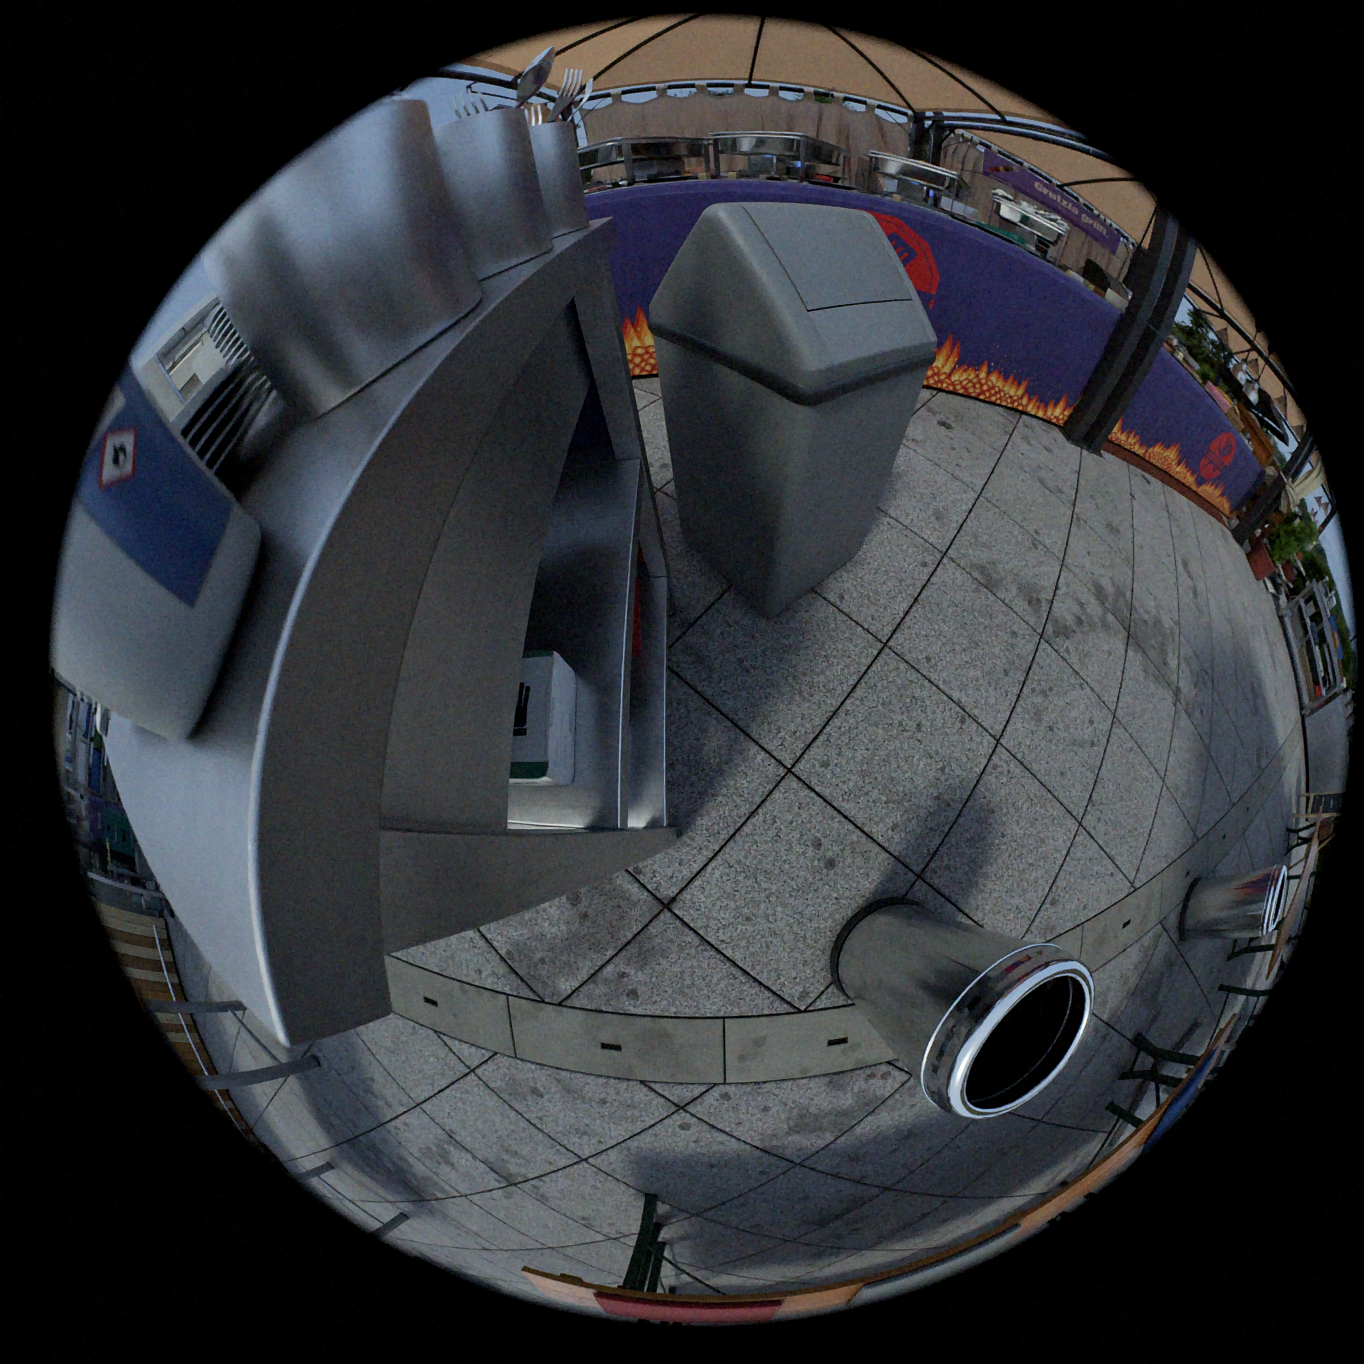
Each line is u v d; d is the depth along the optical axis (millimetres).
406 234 52
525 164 82
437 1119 471
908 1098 516
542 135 84
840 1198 354
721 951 734
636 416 491
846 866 778
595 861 277
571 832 244
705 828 827
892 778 839
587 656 431
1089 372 963
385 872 83
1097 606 970
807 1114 535
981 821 781
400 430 78
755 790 851
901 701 902
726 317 405
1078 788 773
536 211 121
